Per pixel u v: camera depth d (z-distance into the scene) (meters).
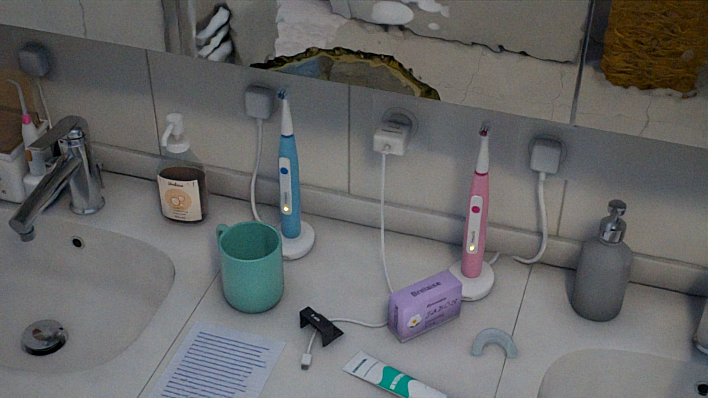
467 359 1.252
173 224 1.458
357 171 1.419
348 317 1.309
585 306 1.297
